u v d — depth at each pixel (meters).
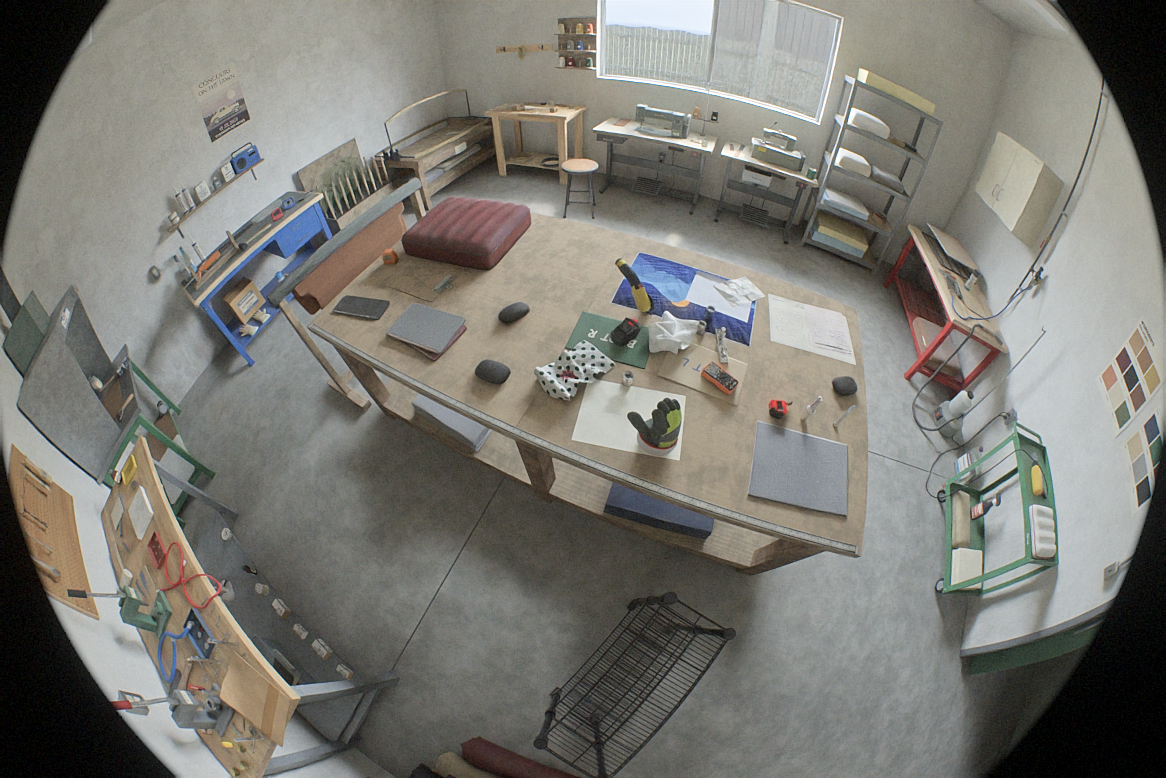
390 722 0.979
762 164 2.862
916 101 1.726
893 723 0.734
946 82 1.593
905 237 2.954
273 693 0.466
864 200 2.976
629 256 1.700
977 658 0.725
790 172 2.806
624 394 1.218
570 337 1.376
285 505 1.668
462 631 1.358
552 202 3.747
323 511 1.682
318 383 2.261
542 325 1.418
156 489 0.784
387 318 1.457
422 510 1.749
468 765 0.842
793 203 3.207
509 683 1.203
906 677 0.912
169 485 1.400
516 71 3.569
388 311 1.484
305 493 1.737
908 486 1.693
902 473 1.758
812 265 3.123
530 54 3.346
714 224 3.501
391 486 1.824
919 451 1.838
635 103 3.411
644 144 3.744
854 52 1.981
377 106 3.242
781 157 2.810
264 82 1.882
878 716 0.809
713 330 1.399
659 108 3.351
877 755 0.619
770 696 1.076
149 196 1.312
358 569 1.499
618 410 1.179
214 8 0.940
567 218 3.523
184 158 1.506
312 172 2.821
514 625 1.396
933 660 0.910
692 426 1.137
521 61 3.447
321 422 2.061
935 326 2.252
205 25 0.978
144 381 1.579
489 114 3.589
